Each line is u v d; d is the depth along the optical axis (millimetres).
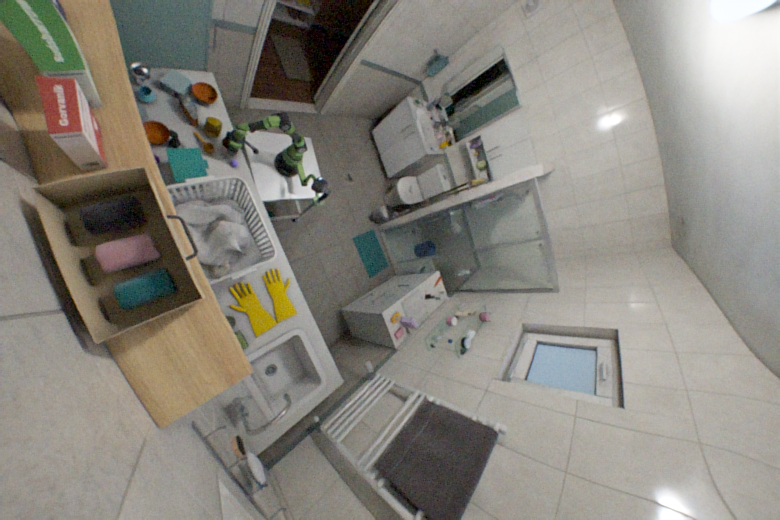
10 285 170
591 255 2047
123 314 345
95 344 295
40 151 272
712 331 772
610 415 724
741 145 533
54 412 162
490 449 738
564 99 1743
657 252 1589
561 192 2044
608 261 1809
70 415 180
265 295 1136
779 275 478
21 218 215
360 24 1669
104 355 306
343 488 853
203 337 427
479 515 613
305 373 1412
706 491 397
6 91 246
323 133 2516
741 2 405
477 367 1272
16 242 196
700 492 400
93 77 322
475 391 1114
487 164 2360
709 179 791
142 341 360
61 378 193
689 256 1211
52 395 170
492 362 1264
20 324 166
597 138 1691
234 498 471
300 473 982
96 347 294
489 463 759
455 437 821
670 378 719
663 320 989
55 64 231
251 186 1144
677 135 1029
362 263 2691
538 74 1795
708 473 420
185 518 264
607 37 1350
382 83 2355
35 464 125
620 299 1299
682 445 507
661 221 1566
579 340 1218
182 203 895
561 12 1472
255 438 1011
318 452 1074
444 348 1574
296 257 2149
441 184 2747
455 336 1667
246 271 906
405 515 636
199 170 879
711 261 902
